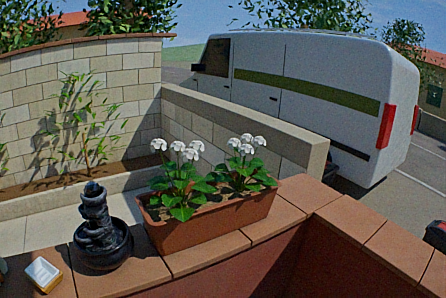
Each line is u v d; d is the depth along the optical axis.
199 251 0.809
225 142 2.014
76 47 2.177
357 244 0.869
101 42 2.322
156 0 3.735
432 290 0.577
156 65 2.832
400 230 0.911
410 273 0.675
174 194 0.815
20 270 0.583
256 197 0.880
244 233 0.909
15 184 2.292
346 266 0.950
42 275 0.573
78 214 2.297
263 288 1.159
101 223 0.630
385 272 0.778
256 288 1.113
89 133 2.696
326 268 1.053
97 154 2.865
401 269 0.701
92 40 2.248
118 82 2.656
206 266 0.818
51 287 0.550
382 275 0.790
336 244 0.986
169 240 0.743
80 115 2.543
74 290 0.584
